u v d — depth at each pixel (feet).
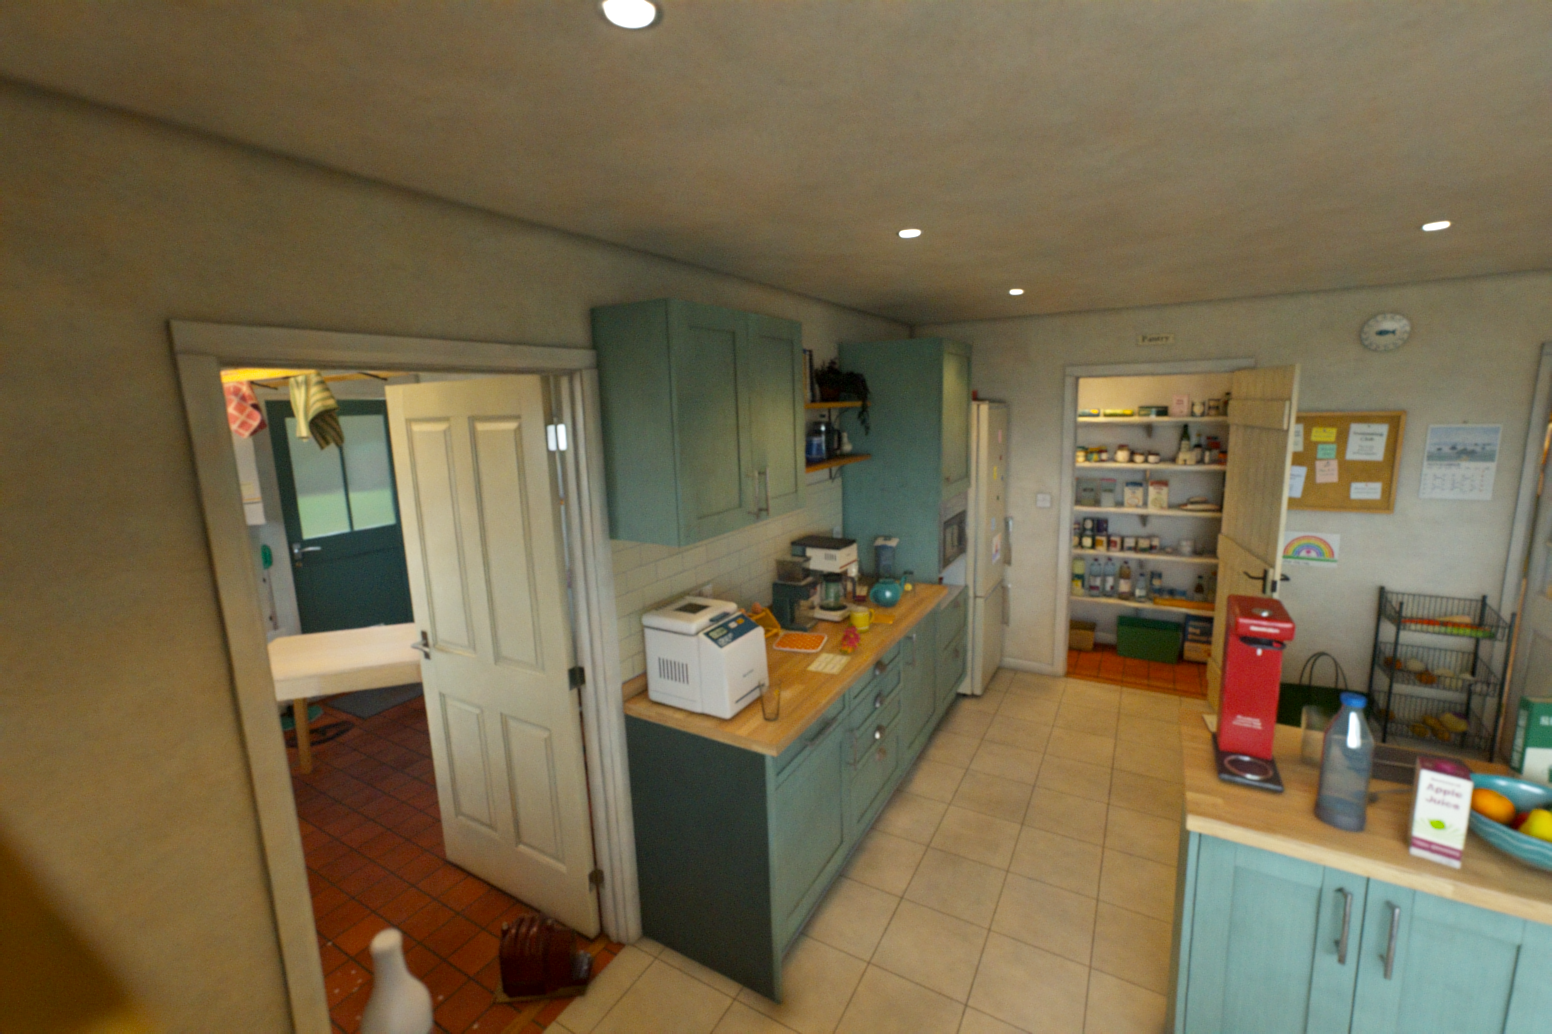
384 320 4.711
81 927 0.443
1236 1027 5.030
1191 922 5.050
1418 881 4.234
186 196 3.722
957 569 12.936
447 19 2.742
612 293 6.680
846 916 7.742
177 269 3.703
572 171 4.546
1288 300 11.239
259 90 3.294
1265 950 4.843
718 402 6.682
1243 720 5.446
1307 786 5.160
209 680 3.933
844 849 8.045
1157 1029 6.242
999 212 5.876
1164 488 14.476
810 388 9.457
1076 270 8.700
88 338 3.416
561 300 6.113
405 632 10.961
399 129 3.778
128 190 3.517
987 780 10.438
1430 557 10.836
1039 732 11.879
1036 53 3.151
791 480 8.123
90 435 3.440
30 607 3.294
